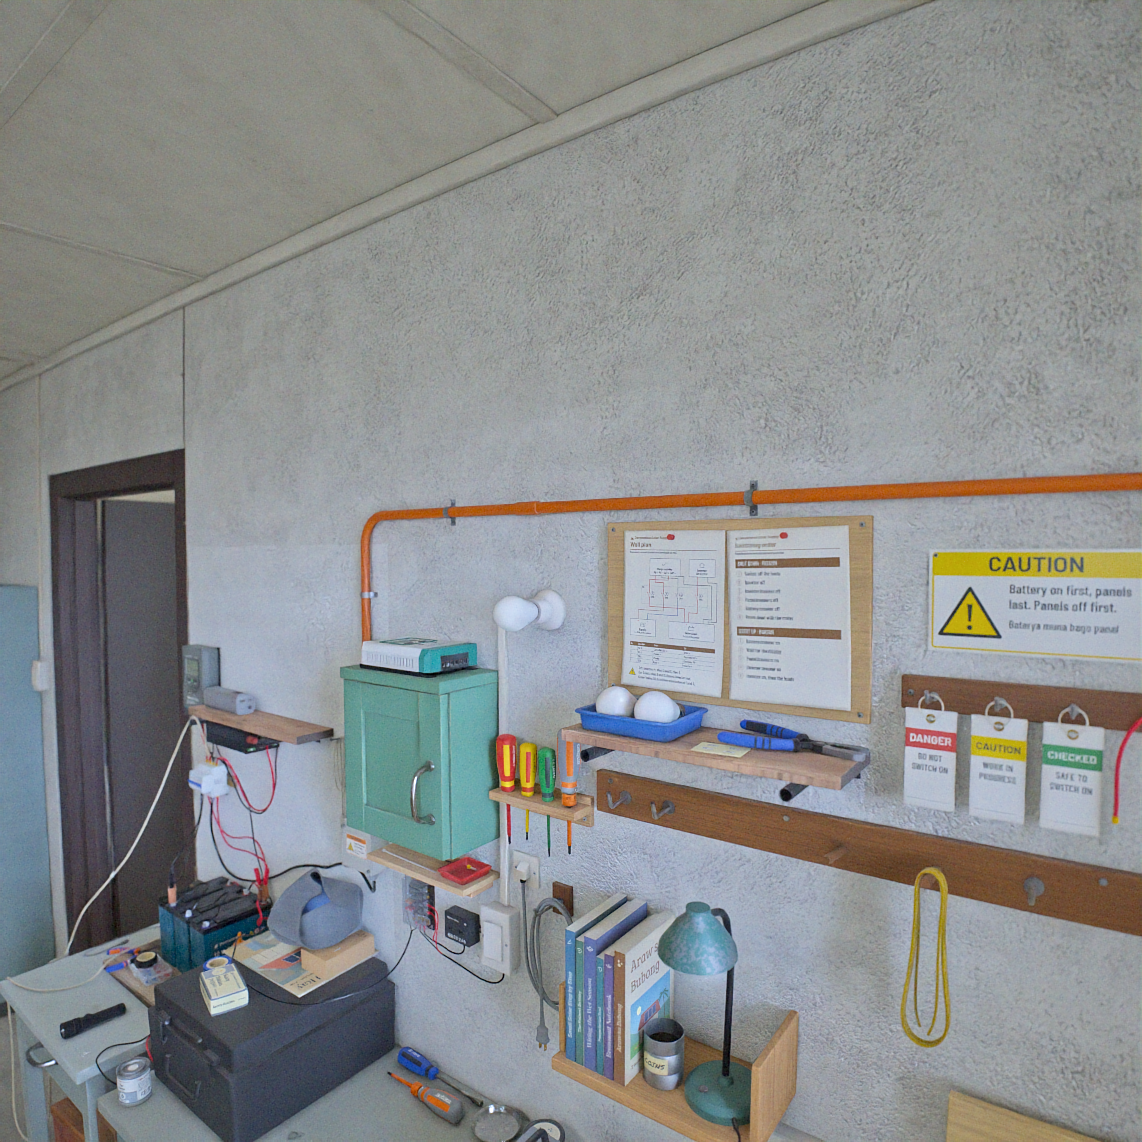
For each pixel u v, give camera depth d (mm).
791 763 921
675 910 1161
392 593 1550
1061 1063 844
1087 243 813
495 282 1355
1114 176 794
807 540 1008
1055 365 838
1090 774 801
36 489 2846
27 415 2898
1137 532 795
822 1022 1022
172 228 1651
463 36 1037
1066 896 827
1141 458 791
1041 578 850
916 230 923
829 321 994
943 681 908
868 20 937
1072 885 823
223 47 1044
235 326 1905
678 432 1137
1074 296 823
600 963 1059
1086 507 824
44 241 1693
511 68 1112
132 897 2914
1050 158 831
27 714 2824
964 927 910
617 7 980
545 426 1293
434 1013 1511
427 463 1476
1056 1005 848
